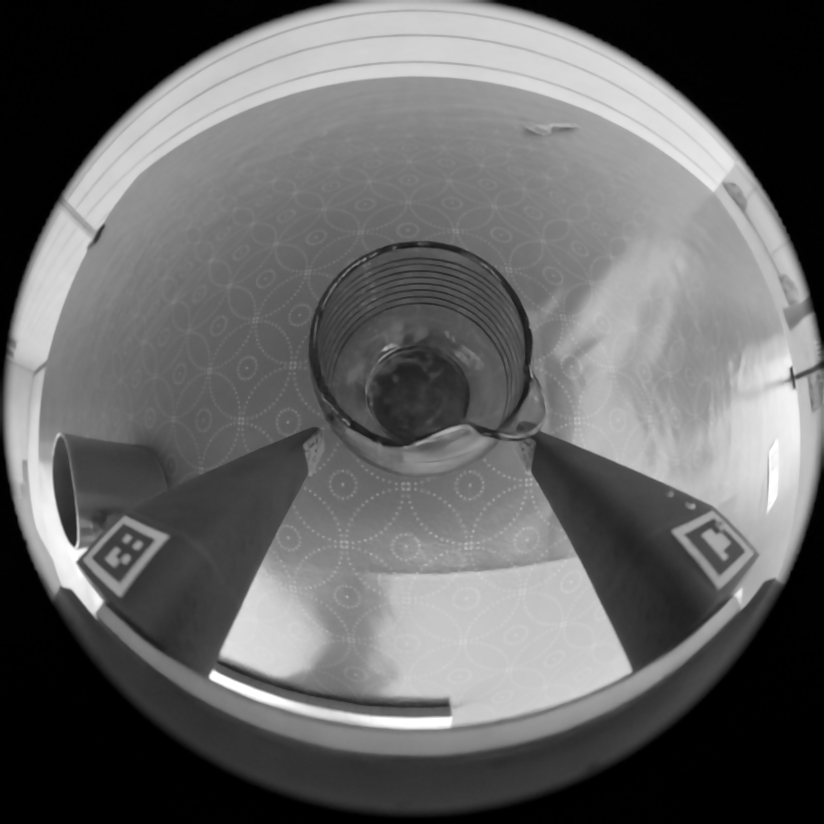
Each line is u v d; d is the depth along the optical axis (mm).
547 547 154
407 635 144
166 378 176
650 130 314
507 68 304
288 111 268
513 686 131
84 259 243
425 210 199
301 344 178
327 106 261
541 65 254
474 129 232
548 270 188
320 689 132
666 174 252
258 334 180
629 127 359
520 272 187
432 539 156
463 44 234
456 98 261
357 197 203
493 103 260
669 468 160
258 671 132
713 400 169
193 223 211
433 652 141
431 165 213
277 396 172
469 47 244
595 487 57
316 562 154
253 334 180
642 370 174
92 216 368
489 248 191
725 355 178
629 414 168
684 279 193
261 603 147
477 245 191
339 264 189
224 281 190
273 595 148
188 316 186
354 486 162
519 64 276
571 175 216
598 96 292
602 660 130
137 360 181
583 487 60
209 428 169
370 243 192
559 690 126
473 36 194
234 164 233
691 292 191
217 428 169
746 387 171
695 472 158
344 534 157
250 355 178
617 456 163
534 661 136
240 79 237
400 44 245
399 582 151
